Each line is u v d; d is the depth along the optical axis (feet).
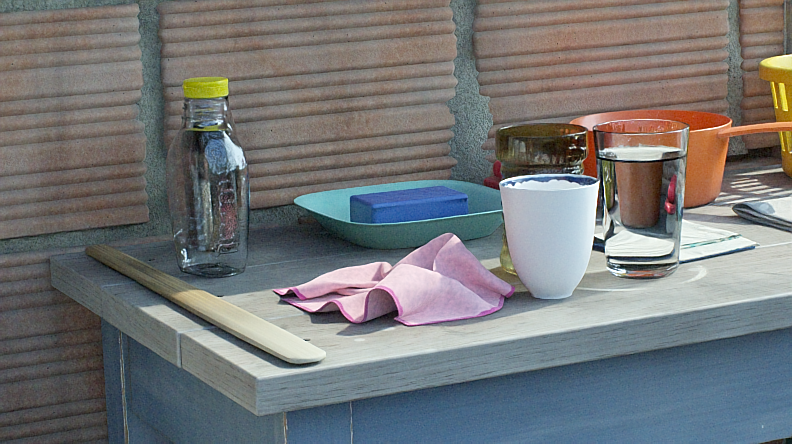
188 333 5.080
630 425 5.319
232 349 4.906
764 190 6.729
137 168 6.196
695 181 6.427
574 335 5.010
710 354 5.397
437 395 5.047
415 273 5.113
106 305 5.608
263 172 6.384
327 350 4.865
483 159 6.721
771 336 5.477
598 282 5.481
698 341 5.180
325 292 5.355
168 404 5.710
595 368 5.242
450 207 6.166
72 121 6.085
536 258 5.238
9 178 6.028
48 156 6.066
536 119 6.797
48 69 6.029
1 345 6.095
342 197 6.417
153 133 6.230
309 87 6.415
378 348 4.867
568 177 5.407
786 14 7.164
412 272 5.111
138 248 6.144
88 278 5.759
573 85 6.833
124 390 6.009
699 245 5.791
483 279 5.299
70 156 6.096
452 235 5.352
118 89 6.133
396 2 6.493
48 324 6.148
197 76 6.234
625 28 6.890
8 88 5.980
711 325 5.189
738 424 5.475
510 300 5.310
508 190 5.234
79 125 6.101
